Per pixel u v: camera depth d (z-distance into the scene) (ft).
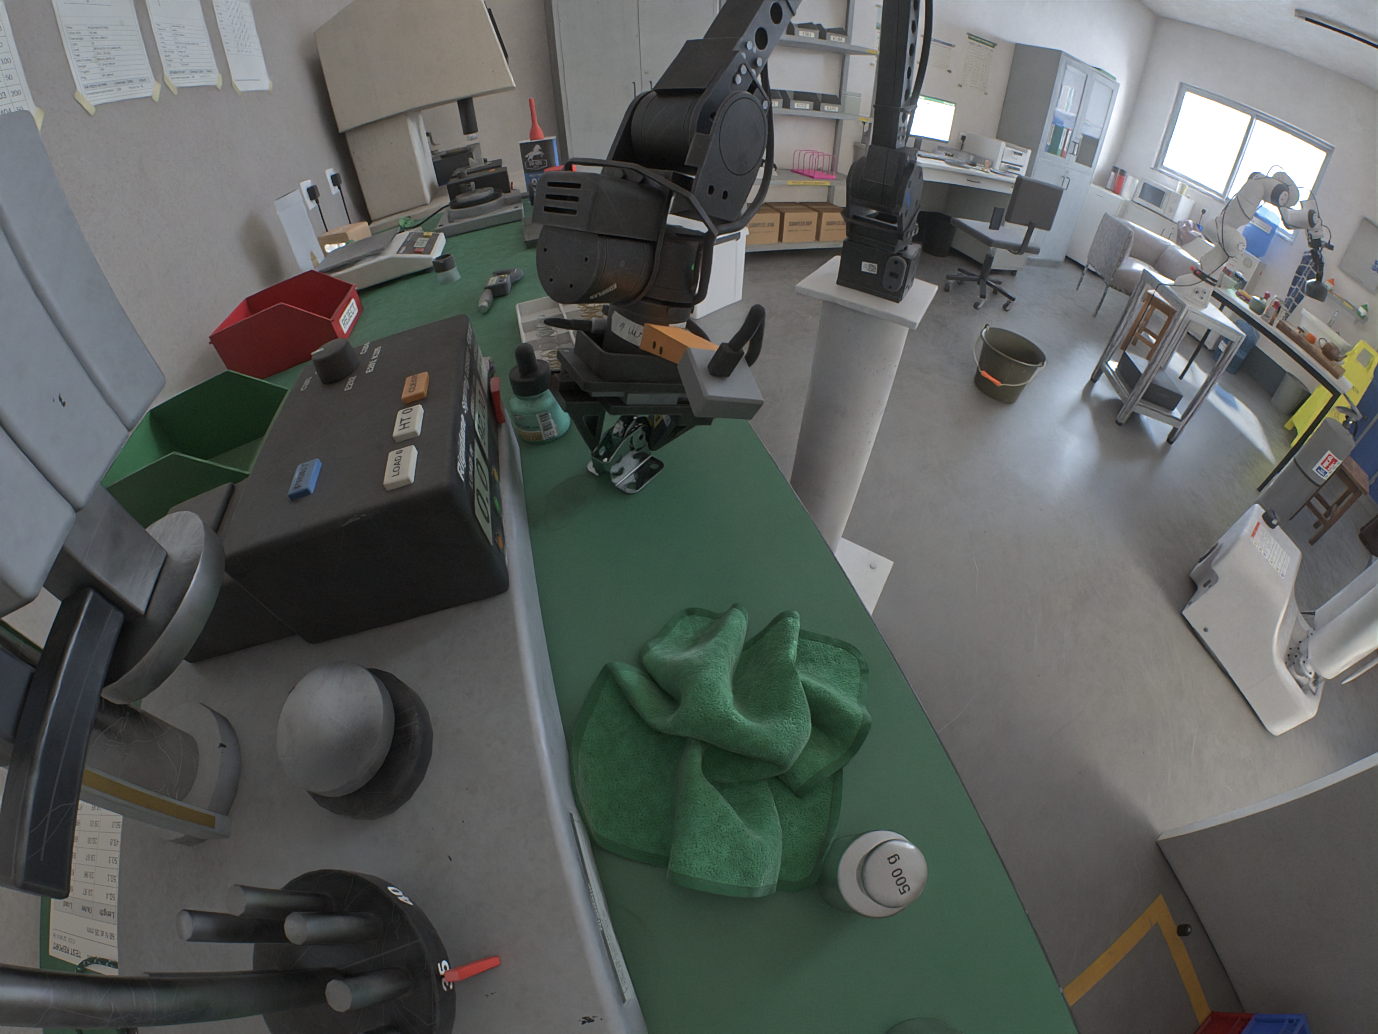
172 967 0.306
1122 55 6.565
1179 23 4.869
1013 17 6.034
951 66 7.078
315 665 0.685
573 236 0.739
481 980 0.416
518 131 6.553
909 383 6.141
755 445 1.316
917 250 1.823
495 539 0.759
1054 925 2.182
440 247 2.567
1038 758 3.002
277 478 0.603
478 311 1.963
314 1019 0.269
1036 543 4.354
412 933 0.359
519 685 0.684
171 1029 0.236
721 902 0.640
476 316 1.928
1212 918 1.725
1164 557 4.179
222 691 0.632
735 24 0.669
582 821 0.662
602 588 1.027
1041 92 6.791
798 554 1.079
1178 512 4.638
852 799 0.741
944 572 4.159
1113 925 2.063
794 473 3.005
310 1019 0.267
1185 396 6.679
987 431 5.514
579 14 4.465
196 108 1.269
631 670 0.859
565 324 0.997
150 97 0.900
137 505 0.935
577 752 0.770
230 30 1.297
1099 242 8.270
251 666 0.671
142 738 0.401
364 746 0.503
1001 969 0.516
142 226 1.117
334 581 0.616
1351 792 0.917
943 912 0.599
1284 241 5.595
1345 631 1.888
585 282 0.761
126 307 1.106
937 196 9.551
